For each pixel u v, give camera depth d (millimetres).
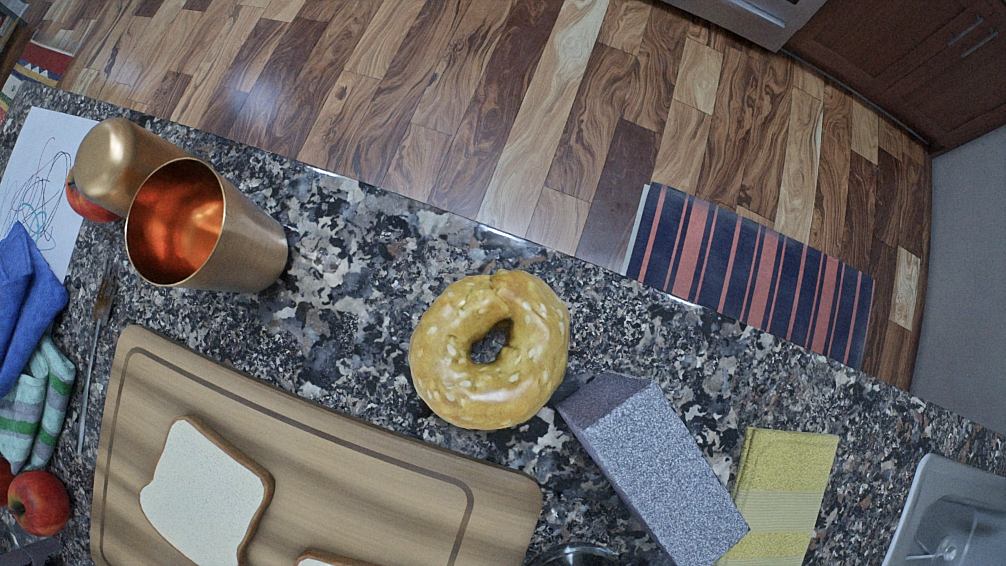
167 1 1399
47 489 270
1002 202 941
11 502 241
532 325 294
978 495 306
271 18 1375
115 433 297
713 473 222
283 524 292
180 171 239
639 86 1346
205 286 244
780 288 1262
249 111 1323
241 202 248
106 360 321
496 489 299
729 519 218
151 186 231
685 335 331
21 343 280
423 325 294
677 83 1352
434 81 1338
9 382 271
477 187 1292
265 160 346
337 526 293
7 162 347
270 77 1340
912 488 310
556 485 315
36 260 315
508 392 277
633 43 1370
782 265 1272
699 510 219
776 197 1305
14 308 281
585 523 311
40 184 343
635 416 225
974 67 859
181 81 1342
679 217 1286
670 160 1313
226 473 284
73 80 1353
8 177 344
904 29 937
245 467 285
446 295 298
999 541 410
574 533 310
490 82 1339
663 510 219
